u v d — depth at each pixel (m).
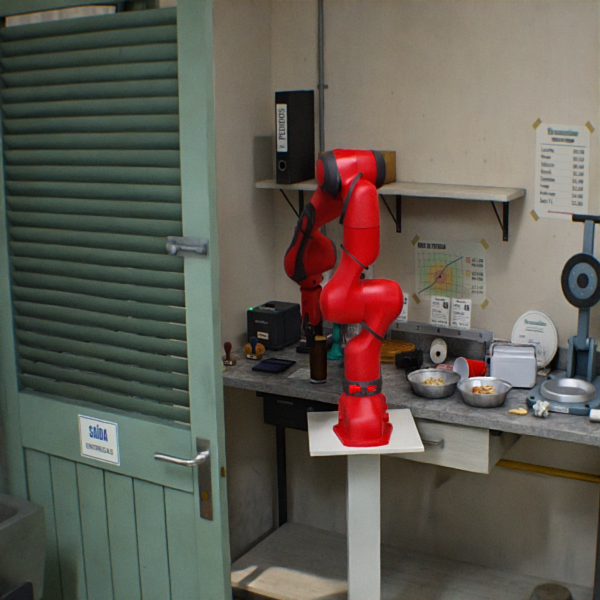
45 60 2.520
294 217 4.125
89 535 2.763
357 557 3.092
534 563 3.914
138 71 2.370
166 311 2.462
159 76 2.351
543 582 3.768
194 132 2.300
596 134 3.472
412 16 3.710
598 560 3.084
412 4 3.700
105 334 2.584
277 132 3.782
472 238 3.775
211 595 2.554
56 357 2.701
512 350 3.411
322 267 3.252
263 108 4.018
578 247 3.586
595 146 3.483
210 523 2.506
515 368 3.389
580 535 3.798
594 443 2.982
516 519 3.915
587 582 3.821
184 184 2.344
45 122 2.556
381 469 4.163
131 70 2.378
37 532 2.564
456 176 3.756
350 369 2.975
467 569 3.885
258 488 4.257
